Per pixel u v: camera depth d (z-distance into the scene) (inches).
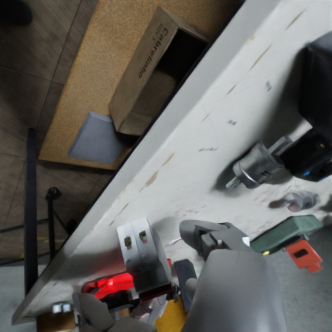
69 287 16.57
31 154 37.15
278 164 7.13
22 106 37.29
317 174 8.81
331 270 25.81
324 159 7.86
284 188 12.17
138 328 4.62
